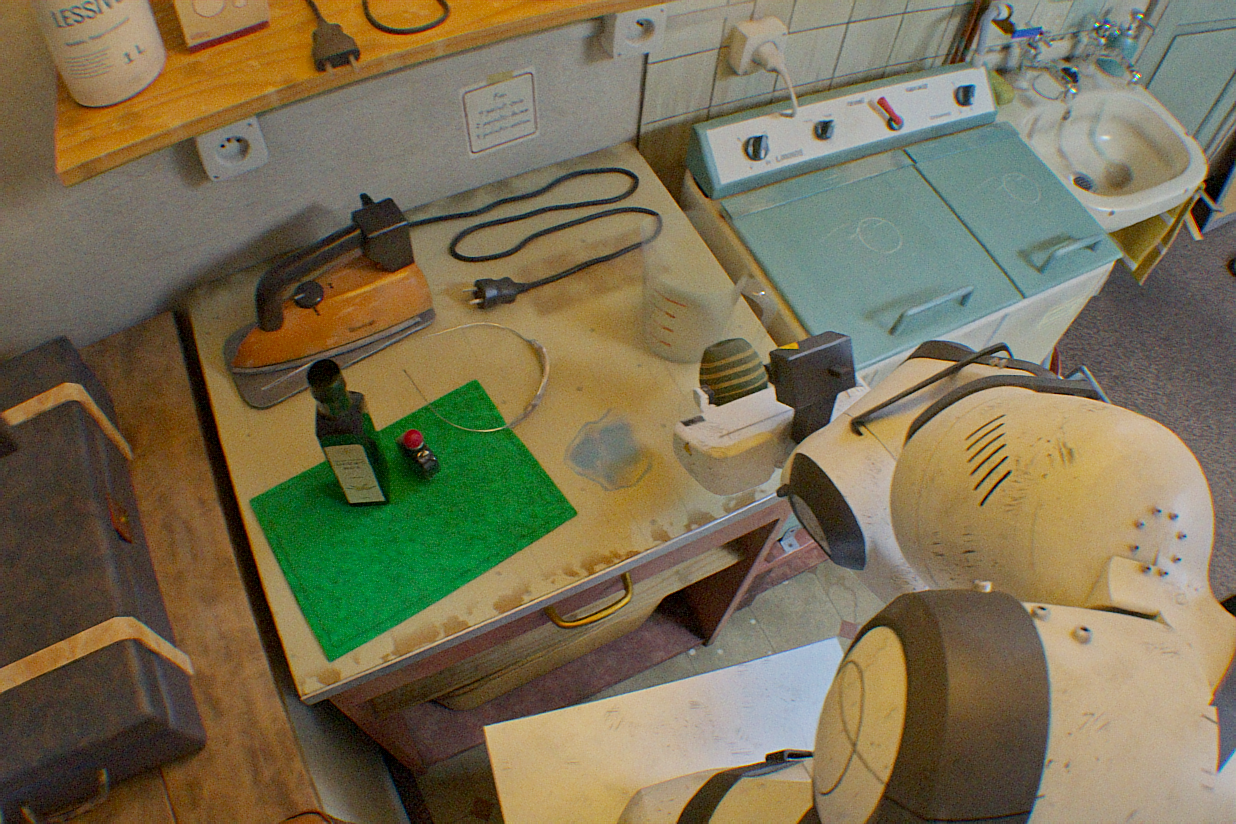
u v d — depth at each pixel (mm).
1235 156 2444
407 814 1534
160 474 937
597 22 990
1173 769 204
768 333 1120
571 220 1127
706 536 1010
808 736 899
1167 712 212
